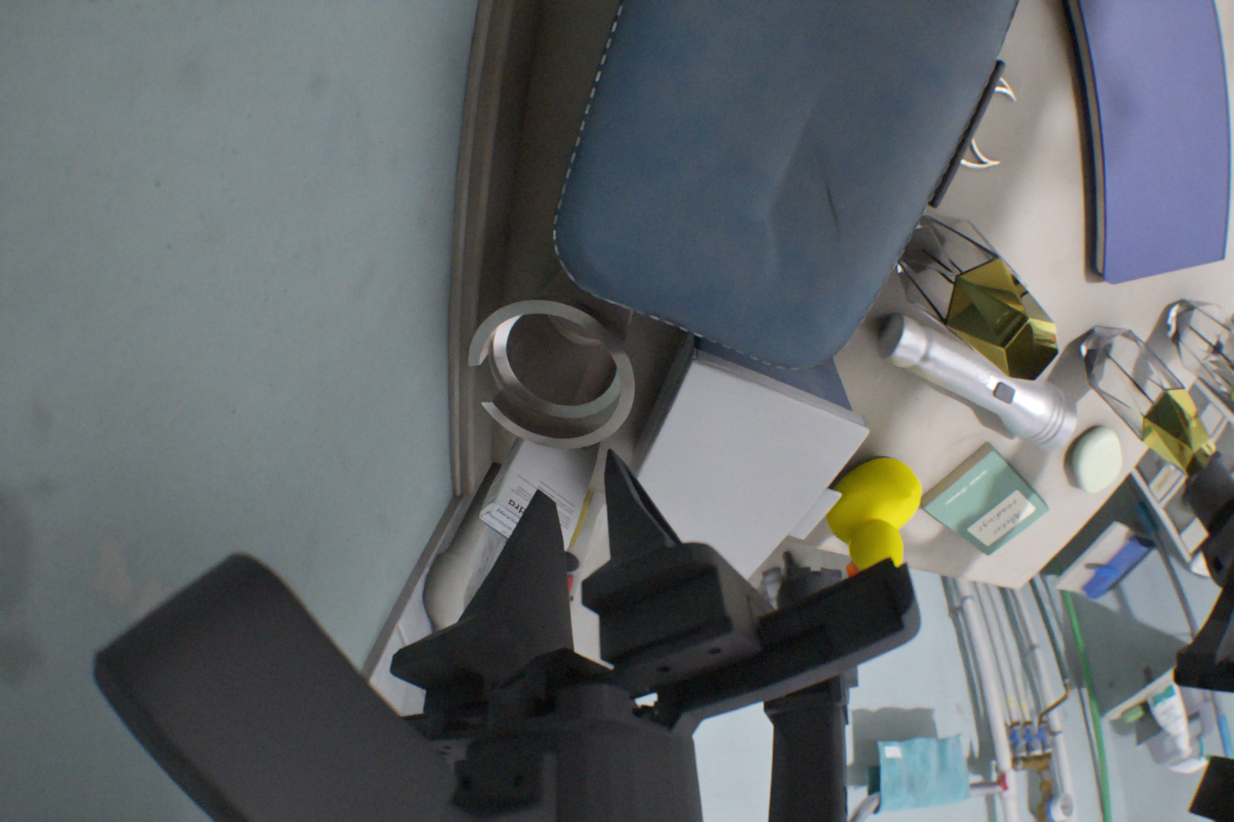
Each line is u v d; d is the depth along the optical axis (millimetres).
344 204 141
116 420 73
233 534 124
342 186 136
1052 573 1191
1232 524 173
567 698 82
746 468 250
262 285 115
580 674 115
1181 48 81
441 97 173
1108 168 151
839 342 161
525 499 278
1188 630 561
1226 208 117
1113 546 806
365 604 239
